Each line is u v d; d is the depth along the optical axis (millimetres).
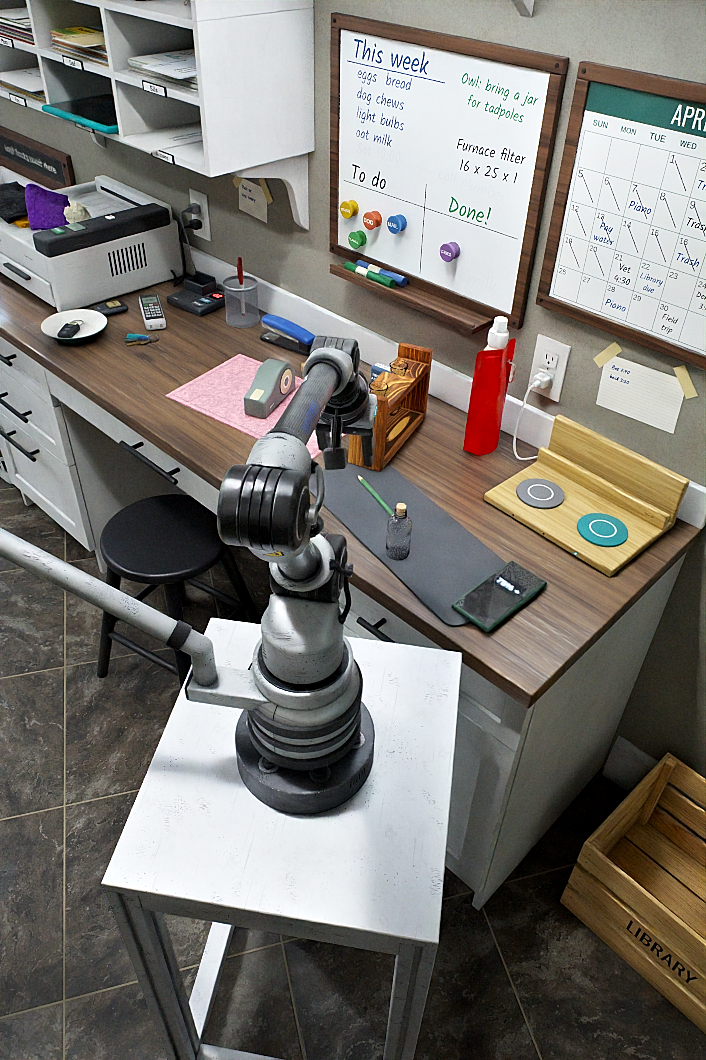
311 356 818
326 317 1846
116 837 1743
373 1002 1510
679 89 1106
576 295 1371
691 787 1651
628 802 1583
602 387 1429
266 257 1925
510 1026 1486
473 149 1382
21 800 1803
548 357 1475
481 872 1516
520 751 1275
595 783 1880
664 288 1256
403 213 1554
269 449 636
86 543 2273
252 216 1892
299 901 893
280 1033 1466
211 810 974
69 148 2328
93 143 2227
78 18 1744
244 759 977
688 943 1406
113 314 1968
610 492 1419
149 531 1835
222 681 917
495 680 1162
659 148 1166
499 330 1410
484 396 1477
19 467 2415
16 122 2476
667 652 1606
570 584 1291
